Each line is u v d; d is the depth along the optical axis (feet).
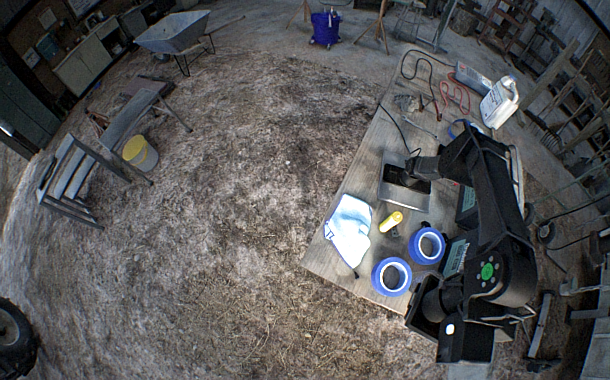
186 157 5.466
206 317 4.063
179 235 4.706
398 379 3.504
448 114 2.768
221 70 6.808
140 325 3.888
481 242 0.659
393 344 3.814
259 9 8.983
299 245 4.617
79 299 3.941
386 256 2.084
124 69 7.791
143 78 6.564
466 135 0.919
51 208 2.809
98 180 5.349
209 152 5.492
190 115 6.033
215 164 5.352
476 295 0.564
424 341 3.782
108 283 4.207
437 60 3.295
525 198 4.873
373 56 6.975
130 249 4.563
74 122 6.734
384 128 2.636
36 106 4.635
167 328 3.920
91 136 6.154
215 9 9.578
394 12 8.989
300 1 9.308
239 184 5.136
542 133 6.001
